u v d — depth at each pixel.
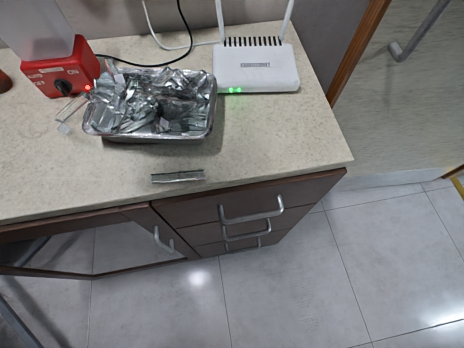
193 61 0.501
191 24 0.540
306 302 1.068
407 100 0.654
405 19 0.439
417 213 1.255
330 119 0.441
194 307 1.053
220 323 1.028
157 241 0.488
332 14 0.582
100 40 0.525
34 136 0.415
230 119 0.438
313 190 0.485
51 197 0.368
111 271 0.981
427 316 1.051
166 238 0.612
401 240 1.193
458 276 1.124
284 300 1.070
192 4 0.504
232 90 0.447
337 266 1.136
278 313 1.048
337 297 1.078
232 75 0.444
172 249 0.608
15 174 0.383
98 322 1.023
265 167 0.396
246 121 0.436
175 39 0.531
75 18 0.486
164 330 1.014
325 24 0.602
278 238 0.967
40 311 1.037
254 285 1.095
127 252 1.072
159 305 1.054
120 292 1.074
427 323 1.039
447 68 0.563
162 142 0.405
